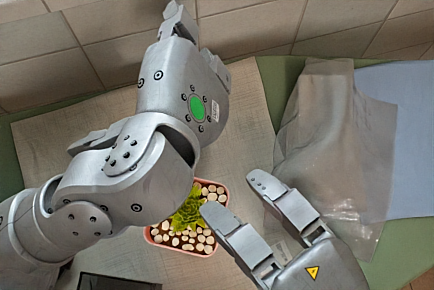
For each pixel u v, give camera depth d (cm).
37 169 65.9
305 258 45.0
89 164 37.5
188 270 63.1
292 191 48.6
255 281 45.2
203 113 41.0
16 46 63.9
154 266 63.2
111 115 67.6
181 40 41.9
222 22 71.7
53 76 74.2
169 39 41.6
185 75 40.3
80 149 45.0
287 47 85.9
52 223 37.9
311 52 90.7
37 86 75.9
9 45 63.3
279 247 63.5
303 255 45.3
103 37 67.3
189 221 55.6
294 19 76.6
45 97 80.2
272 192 49.3
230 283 62.6
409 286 149.8
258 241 45.9
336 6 76.0
